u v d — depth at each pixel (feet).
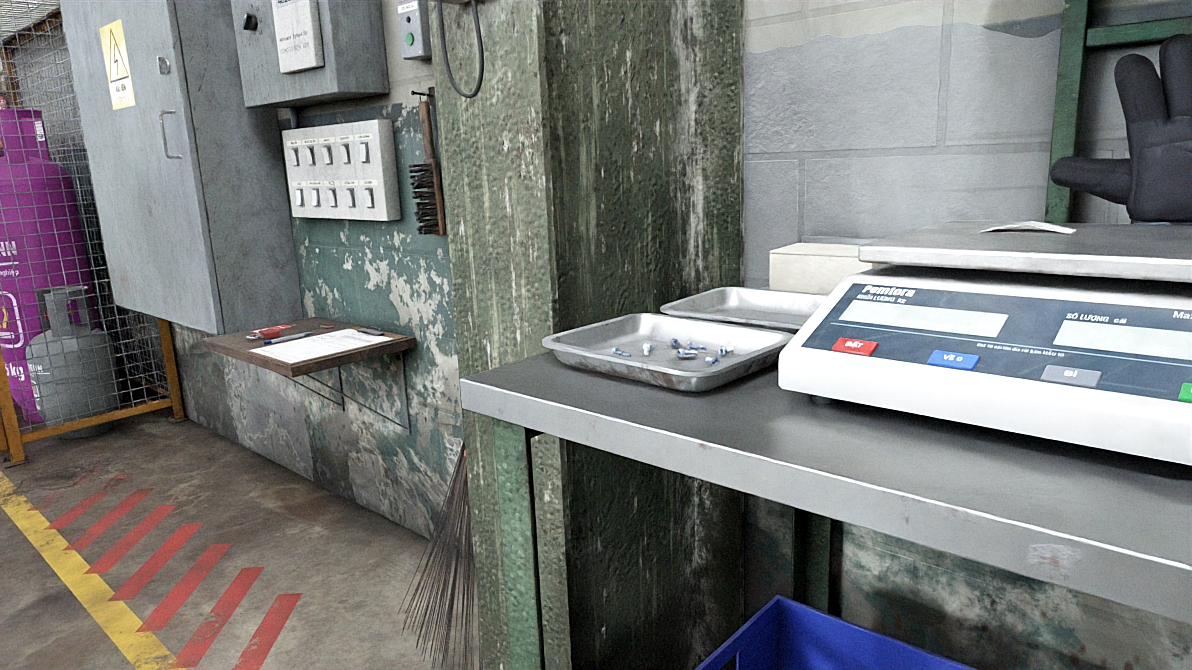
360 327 6.950
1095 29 2.849
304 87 6.077
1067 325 1.739
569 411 2.065
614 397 2.122
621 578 4.255
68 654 5.581
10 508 8.109
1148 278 1.750
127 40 7.339
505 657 3.881
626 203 3.905
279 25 5.996
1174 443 1.448
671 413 1.972
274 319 7.604
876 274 2.212
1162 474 1.494
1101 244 1.971
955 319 1.881
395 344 6.366
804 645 3.687
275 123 7.378
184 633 5.767
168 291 7.894
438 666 5.251
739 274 4.184
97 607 6.169
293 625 5.801
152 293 8.235
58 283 10.640
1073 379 1.583
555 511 3.391
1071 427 1.561
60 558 6.992
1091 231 2.227
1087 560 1.274
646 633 4.497
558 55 3.443
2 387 9.189
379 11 5.937
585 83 3.589
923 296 2.009
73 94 11.240
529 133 3.049
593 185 3.711
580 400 2.111
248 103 6.768
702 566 4.770
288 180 7.185
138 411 10.327
